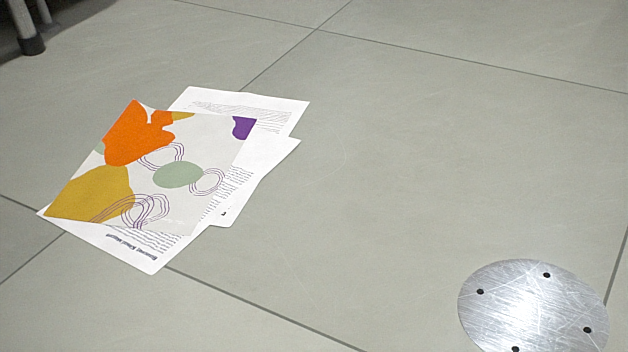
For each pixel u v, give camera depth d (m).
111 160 0.854
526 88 0.940
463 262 0.681
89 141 0.895
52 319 0.651
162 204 0.777
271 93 0.968
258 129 0.892
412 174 0.800
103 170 0.838
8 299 0.676
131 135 0.898
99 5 1.257
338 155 0.839
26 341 0.632
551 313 0.621
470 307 0.632
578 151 0.818
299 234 0.728
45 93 1.004
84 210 0.778
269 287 0.669
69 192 0.805
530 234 0.708
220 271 0.690
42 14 1.161
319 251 0.705
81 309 0.660
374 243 0.710
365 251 0.702
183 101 0.961
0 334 0.640
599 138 0.837
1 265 0.715
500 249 0.693
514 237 0.706
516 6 1.153
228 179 0.809
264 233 0.732
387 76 0.988
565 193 0.757
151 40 1.127
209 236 0.733
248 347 0.612
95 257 0.717
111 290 0.678
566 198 0.750
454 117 0.892
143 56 1.082
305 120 0.906
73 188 0.811
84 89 1.007
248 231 0.736
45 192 0.812
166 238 0.733
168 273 0.692
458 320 0.623
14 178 0.838
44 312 0.659
